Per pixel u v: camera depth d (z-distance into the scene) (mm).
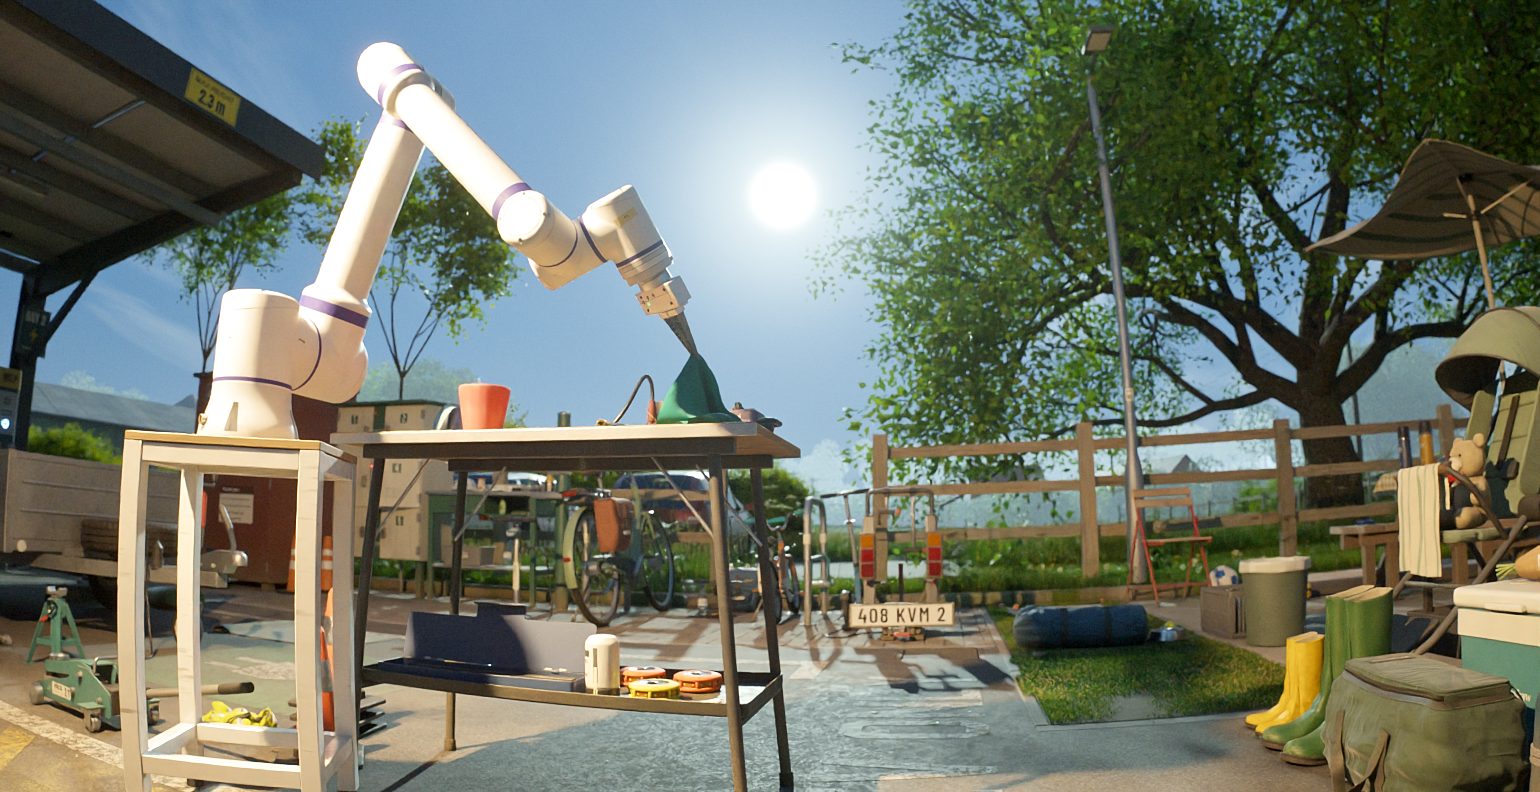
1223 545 9212
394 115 1517
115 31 3232
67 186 4373
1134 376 14492
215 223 4827
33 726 1459
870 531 4352
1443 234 4262
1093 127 6573
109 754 1409
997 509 9137
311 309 1548
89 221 5126
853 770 1829
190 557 1421
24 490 2608
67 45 3106
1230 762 1603
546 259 1421
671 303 1530
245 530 5922
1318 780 1375
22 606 3235
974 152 11045
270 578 5822
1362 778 1191
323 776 1210
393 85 1472
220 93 4026
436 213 7977
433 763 1762
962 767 1805
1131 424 6074
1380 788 1101
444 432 1565
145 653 2631
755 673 1760
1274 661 2716
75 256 5217
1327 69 6027
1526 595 1123
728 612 1435
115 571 2724
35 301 5291
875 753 1976
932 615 4120
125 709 1111
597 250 1496
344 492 1536
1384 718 1153
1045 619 3576
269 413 1359
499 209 1393
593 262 1513
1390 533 3998
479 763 1800
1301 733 1611
